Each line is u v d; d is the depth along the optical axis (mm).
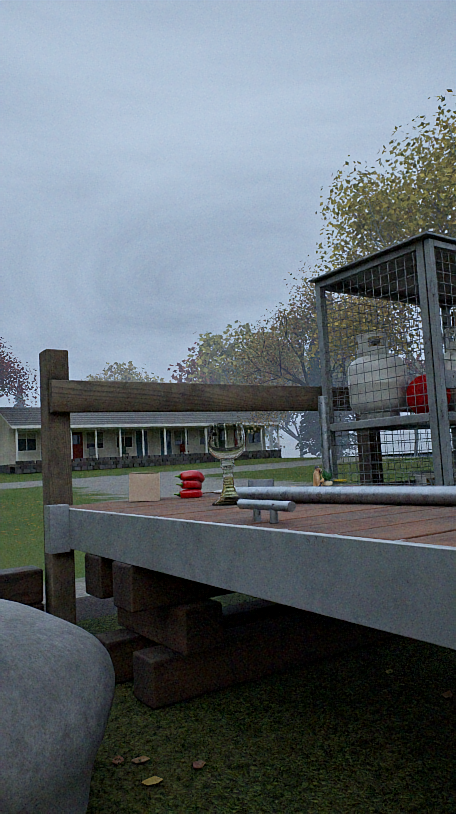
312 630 2001
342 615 1006
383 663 1947
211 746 1443
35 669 1074
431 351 2679
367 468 3579
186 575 1436
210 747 1427
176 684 1711
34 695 1023
